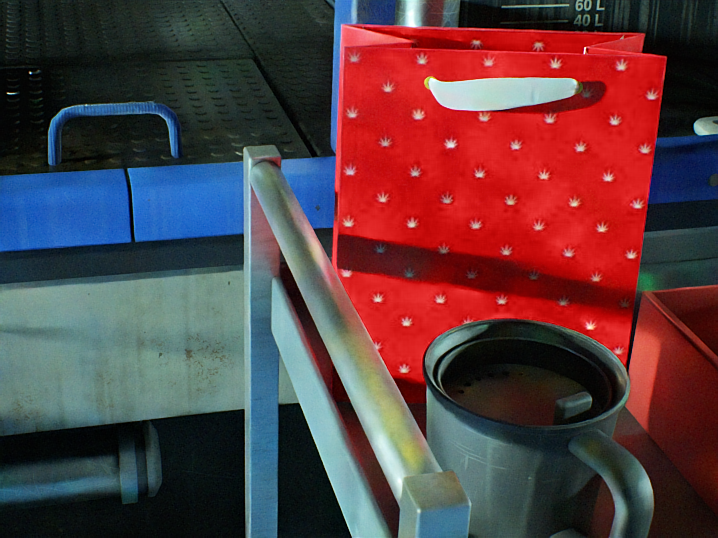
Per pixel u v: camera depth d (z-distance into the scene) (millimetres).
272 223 769
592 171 736
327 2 1734
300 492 1485
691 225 1127
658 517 690
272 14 1642
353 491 675
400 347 776
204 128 1203
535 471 603
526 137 726
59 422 1055
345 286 758
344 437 700
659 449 753
